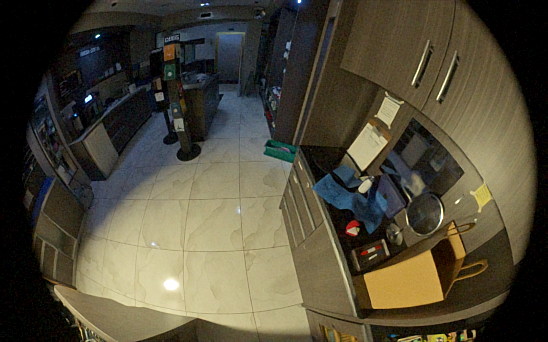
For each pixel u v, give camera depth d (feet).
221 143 7.435
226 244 4.196
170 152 6.391
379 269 1.299
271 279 3.702
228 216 4.865
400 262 1.024
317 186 2.429
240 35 13.693
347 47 1.610
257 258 4.087
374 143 2.651
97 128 3.096
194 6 4.527
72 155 2.051
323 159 2.848
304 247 3.149
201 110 5.985
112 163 4.649
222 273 3.550
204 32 11.864
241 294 3.236
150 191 4.714
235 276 3.576
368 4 0.789
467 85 0.299
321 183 2.473
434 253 1.169
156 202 4.494
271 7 5.158
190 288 2.965
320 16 3.115
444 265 0.916
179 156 6.223
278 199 5.712
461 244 0.748
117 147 5.055
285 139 7.728
